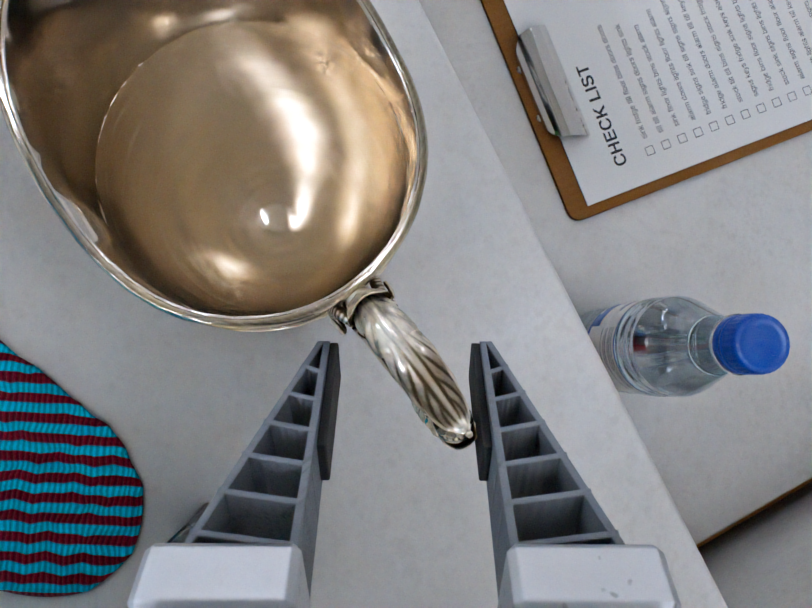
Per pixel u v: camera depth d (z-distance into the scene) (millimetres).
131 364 270
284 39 188
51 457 261
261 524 128
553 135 557
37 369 264
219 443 271
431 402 135
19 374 262
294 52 194
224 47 191
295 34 184
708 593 287
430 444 280
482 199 291
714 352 350
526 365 287
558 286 291
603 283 554
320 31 178
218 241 237
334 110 216
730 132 572
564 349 289
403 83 161
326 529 273
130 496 263
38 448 261
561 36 563
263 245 248
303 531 121
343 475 275
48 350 267
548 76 545
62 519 260
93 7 149
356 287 155
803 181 581
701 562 288
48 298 269
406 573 275
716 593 288
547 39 556
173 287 193
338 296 154
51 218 271
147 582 106
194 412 271
